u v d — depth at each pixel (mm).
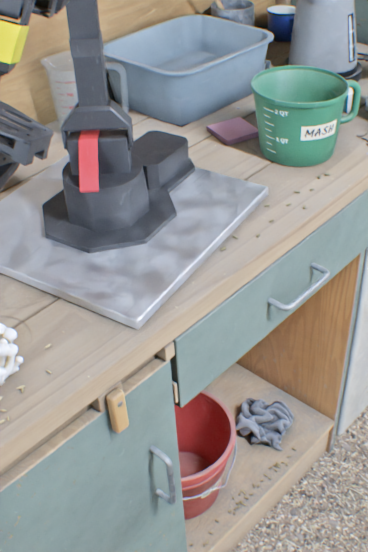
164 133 1181
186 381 1010
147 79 1319
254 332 1109
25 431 779
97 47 906
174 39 1533
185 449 1642
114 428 899
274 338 1708
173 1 1520
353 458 1779
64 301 952
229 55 1319
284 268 1094
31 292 971
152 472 1051
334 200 1130
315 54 1445
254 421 1670
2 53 521
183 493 1395
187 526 1493
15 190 1161
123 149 1000
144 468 1027
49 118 1404
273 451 1645
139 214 1054
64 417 824
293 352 1683
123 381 923
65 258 1002
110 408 873
